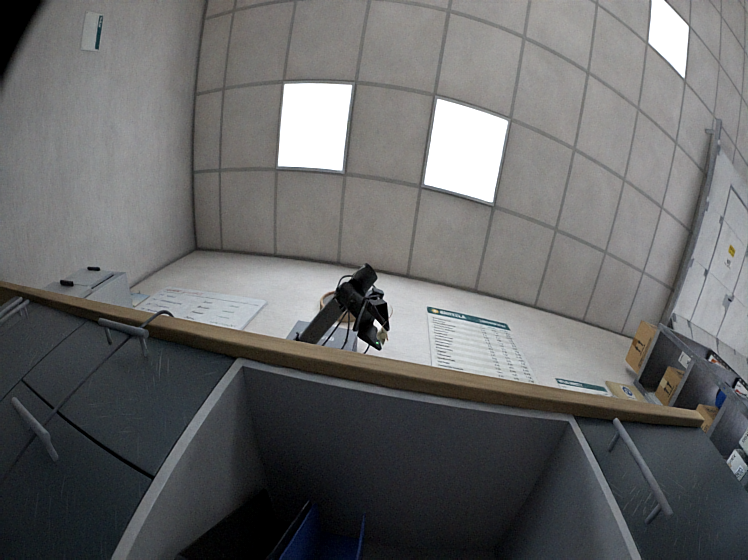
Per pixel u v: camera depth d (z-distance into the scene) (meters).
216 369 0.349
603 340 2.145
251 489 0.419
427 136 1.733
